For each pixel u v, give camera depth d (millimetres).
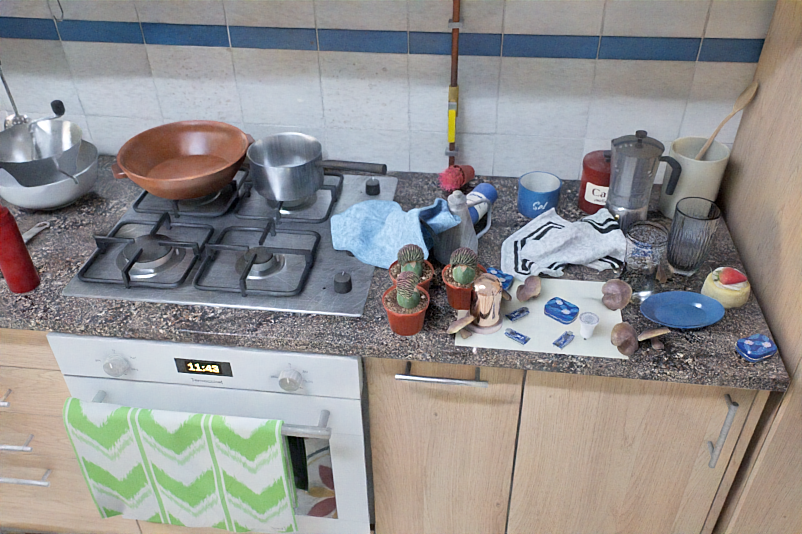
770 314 1339
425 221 1403
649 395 1306
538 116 1635
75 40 1676
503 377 1328
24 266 1376
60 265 1473
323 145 1754
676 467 1413
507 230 1547
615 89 1575
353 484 1517
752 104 1507
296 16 1571
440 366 1333
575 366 1234
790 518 1427
